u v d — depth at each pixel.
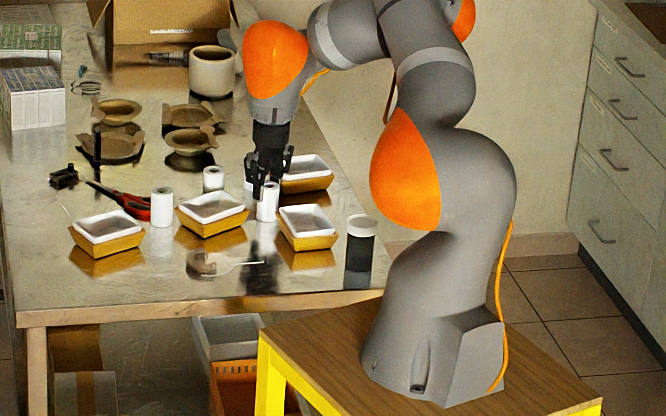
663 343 4.385
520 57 4.734
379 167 2.553
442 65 2.667
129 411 3.759
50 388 3.822
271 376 2.844
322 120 4.678
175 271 3.049
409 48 2.713
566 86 4.820
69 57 3.960
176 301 2.954
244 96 3.817
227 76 3.780
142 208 3.261
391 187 2.531
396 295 2.652
